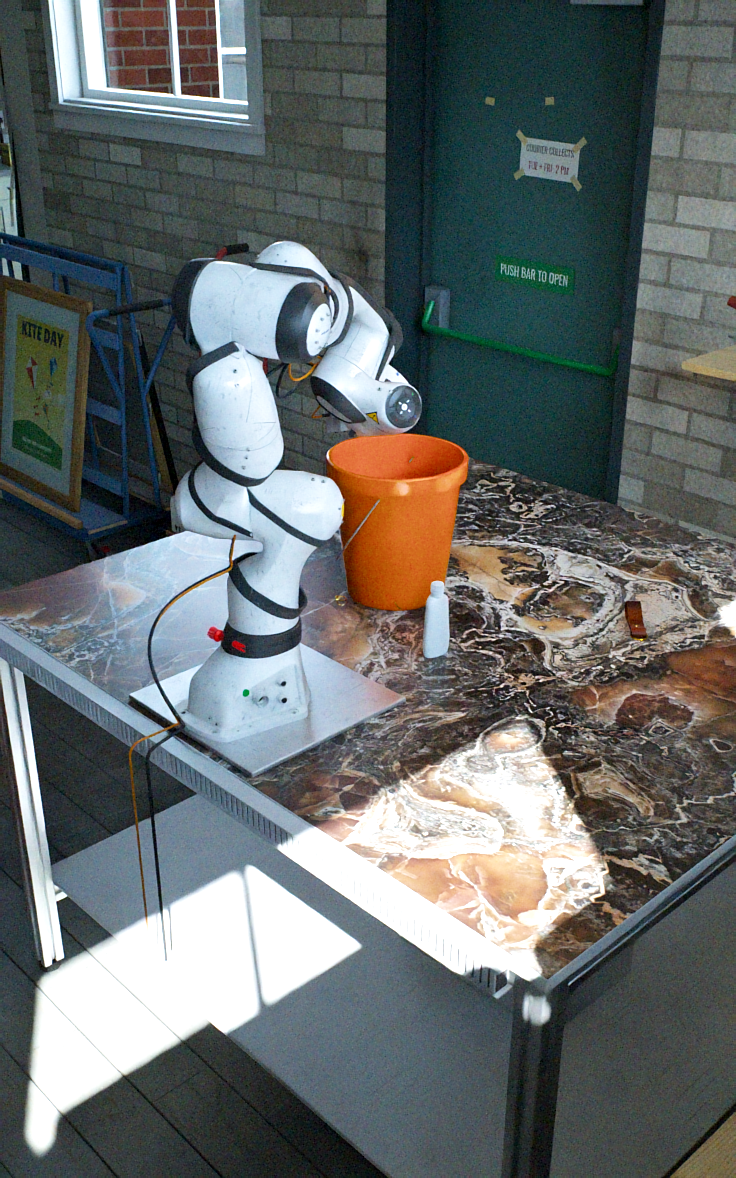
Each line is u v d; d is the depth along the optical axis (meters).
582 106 3.335
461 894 1.591
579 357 3.603
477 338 3.746
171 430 5.055
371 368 1.993
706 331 3.099
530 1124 1.586
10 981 2.709
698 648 2.194
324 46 3.760
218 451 1.697
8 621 2.278
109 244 4.967
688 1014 2.307
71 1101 2.415
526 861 1.652
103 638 2.219
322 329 1.607
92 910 2.562
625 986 2.371
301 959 2.434
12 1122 2.370
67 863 2.700
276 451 1.733
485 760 1.870
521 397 3.815
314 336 1.600
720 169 2.937
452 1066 2.192
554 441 3.772
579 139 3.374
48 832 3.190
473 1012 2.309
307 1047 2.231
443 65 3.639
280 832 1.737
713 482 3.221
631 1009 2.317
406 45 3.576
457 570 2.488
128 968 2.746
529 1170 1.621
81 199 5.015
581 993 2.284
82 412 4.573
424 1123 2.081
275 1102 2.415
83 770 3.446
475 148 3.647
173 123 4.372
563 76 3.350
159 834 2.795
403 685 2.072
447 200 3.788
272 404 1.680
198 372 1.623
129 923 2.526
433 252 3.897
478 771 1.843
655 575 2.470
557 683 2.080
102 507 4.755
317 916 2.548
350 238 3.936
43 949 2.695
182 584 2.424
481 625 2.271
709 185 2.970
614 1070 2.186
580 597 2.378
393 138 3.664
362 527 2.240
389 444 2.392
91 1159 2.295
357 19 3.629
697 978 2.391
